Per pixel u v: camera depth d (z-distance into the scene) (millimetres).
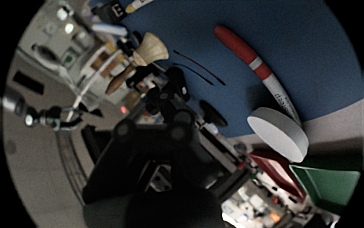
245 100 143
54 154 855
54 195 442
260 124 107
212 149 676
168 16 104
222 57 112
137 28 192
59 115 224
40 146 620
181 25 108
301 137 61
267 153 187
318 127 55
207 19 76
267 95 99
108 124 3332
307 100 55
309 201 112
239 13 50
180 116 86
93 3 160
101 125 2893
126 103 4767
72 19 807
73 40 1363
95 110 3127
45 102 1049
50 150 806
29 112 95
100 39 1862
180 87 276
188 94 337
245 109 161
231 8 50
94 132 589
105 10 108
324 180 53
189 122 82
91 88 3183
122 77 199
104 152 52
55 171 706
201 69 172
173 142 53
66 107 257
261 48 64
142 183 83
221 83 156
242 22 56
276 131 83
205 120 308
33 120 114
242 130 236
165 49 194
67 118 1029
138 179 71
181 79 253
